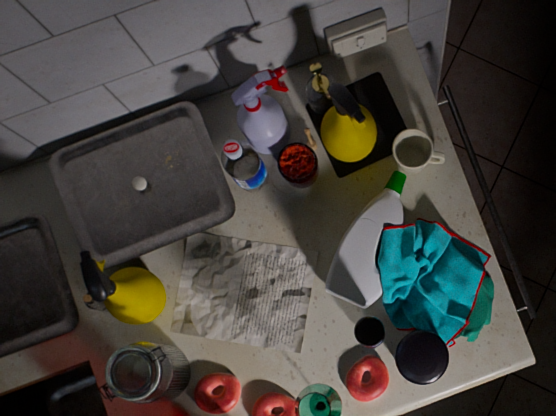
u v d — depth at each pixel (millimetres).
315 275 1620
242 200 1631
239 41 1466
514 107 2587
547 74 2596
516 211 2560
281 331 1609
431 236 1592
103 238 1560
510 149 2577
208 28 1379
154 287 1518
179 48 1410
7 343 1605
